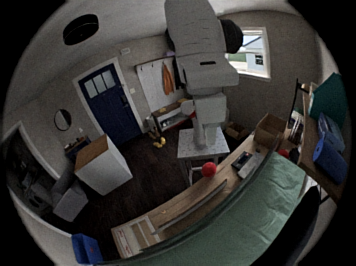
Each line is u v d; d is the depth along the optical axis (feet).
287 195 0.306
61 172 4.440
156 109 9.347
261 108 4.929
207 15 0.255
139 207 4.514
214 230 0.340
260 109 5.022
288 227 0.295
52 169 3.571
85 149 5.091
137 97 8.002
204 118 0.608
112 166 5.012
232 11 2.229
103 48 4.512
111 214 4.234
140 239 1.298
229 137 6.928
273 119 2.507
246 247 0.218
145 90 8.035
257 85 4.425
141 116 8.944
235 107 6.693
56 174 3.796
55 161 4.212
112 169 5.070
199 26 0.296
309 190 0.250
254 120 5.777
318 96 0.444
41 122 3.430
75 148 5.930
